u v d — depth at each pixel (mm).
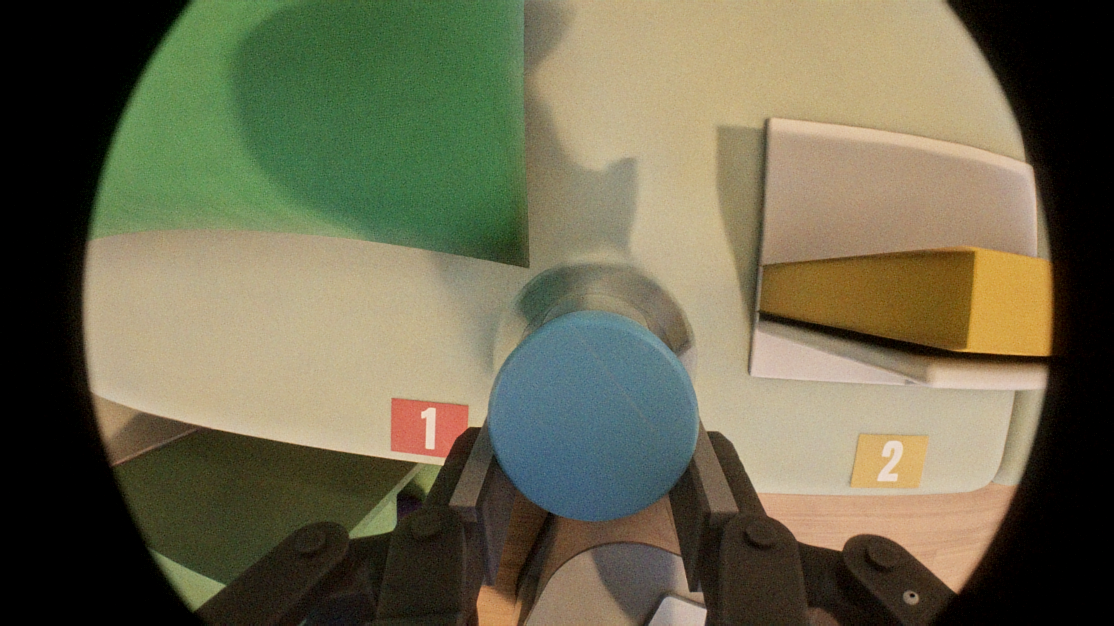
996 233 222
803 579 57
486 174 175
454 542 66
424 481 819
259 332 264
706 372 245
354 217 179
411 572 60
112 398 286
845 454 242
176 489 468
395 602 55
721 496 76
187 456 562
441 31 155
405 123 159
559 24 240
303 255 259
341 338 260
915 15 223
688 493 84
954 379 102
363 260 256
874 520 834
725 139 237
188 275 266
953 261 97
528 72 243
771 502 848
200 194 175
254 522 439
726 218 240
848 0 226
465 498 77
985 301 90
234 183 170
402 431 260
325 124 156
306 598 56
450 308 254
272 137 157
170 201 178
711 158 238
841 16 227
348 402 262
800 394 242
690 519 81
